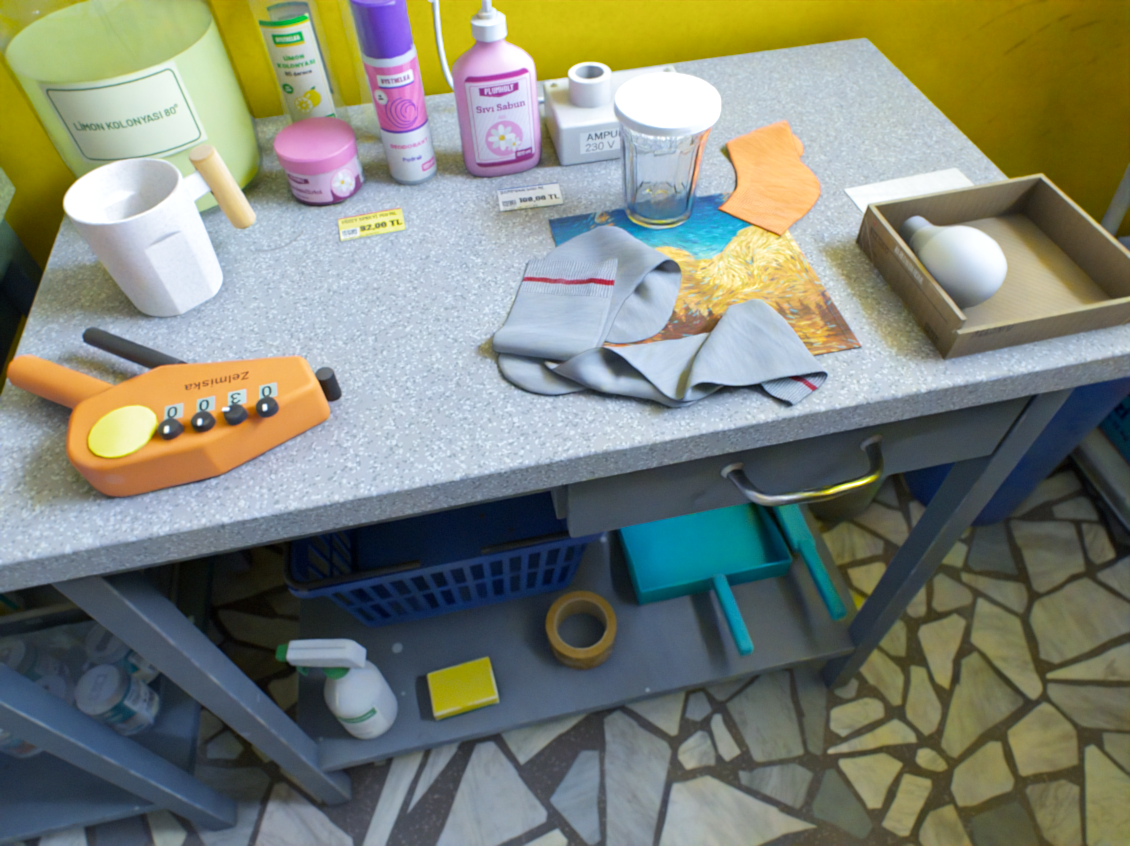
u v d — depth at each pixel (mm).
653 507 666
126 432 499
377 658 1128
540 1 817
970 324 593
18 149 823
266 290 648
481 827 1142
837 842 1116
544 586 1159
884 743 1200
